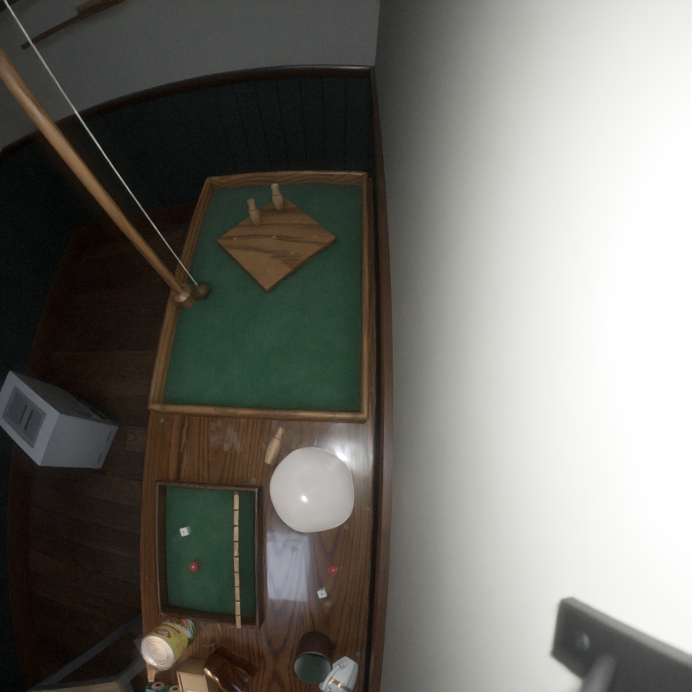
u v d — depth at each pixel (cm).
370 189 74.3
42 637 110.7
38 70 57.5
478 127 16.7
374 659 43.2
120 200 142.8
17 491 121.5
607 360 8.6
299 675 42.5
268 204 69.1
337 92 94.0
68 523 128.0
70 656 109.5
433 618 23.8
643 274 6.7
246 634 51.0
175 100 90.9
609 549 7.6
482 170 17.3
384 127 63.6
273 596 53.0
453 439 24.3
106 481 133.8
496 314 17.3
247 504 56.2
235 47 72.8
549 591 10.3
